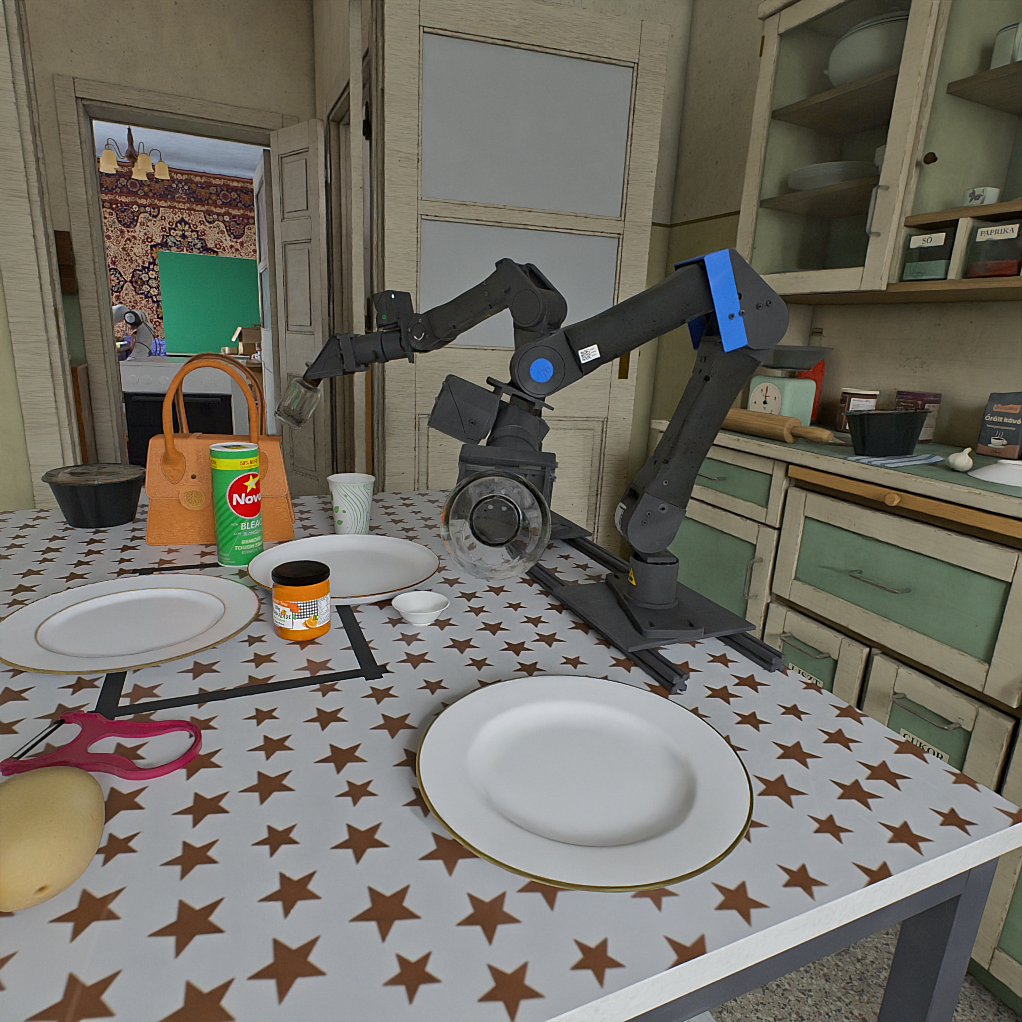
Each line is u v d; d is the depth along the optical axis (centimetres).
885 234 137.0
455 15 191.7
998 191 129.4
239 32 335.0
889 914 49.6
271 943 38.8
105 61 316.1
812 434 140.2
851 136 177.9
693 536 171.0
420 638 78.4
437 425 73.0
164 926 39.6
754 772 56.8
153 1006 34.9
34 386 180.2
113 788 50.9
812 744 61.3
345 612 84.4
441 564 103.7
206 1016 34.6
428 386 218.1
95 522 111.5
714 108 225.8
